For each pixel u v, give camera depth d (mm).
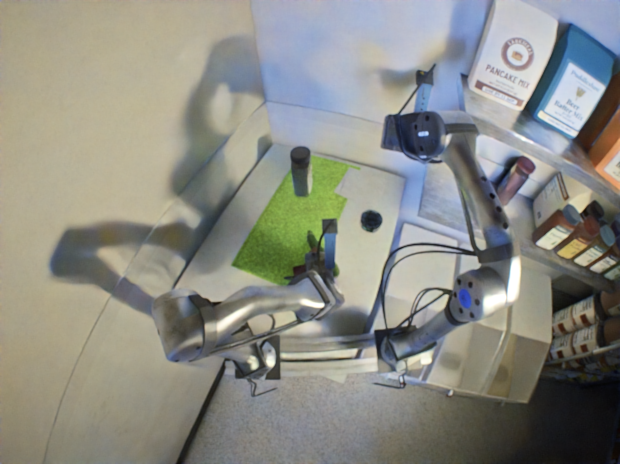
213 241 901
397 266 1155
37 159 278
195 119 678
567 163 402
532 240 712
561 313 950
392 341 546
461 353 1209
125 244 573
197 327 237
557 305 1282
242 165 1038
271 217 946
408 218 1292
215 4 514
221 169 907
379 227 891
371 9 550
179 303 250
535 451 984
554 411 1124
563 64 328
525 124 461
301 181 909
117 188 500
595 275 612
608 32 214
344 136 1024
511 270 234
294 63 806
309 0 581
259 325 740
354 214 951
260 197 1005
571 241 590
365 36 634
